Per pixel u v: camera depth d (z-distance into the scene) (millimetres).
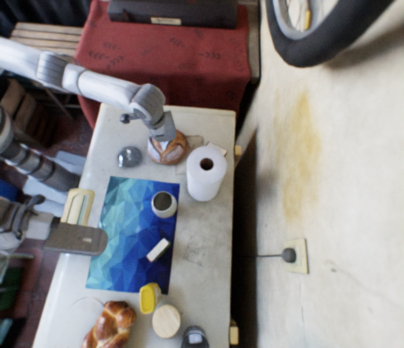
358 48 389
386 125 315
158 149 891
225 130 998
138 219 857
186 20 1133
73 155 1792
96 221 855
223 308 755
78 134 2014
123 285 776
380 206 313
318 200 473
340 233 393
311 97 543
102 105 1049
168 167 933
